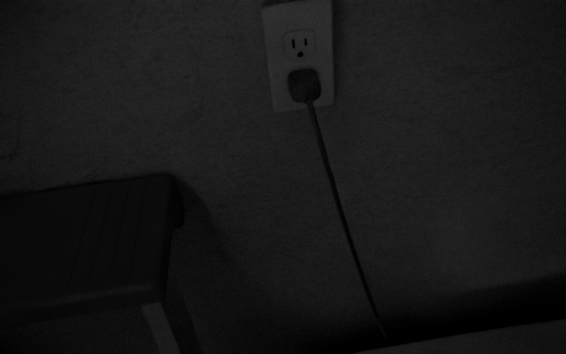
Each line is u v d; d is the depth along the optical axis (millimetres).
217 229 578
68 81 427
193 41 418
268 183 539
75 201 472
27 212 466
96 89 435
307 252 630
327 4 394
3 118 442
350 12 419
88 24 396
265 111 475
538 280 749
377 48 446
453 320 795
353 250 519
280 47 414
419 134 521
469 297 755
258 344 765
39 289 390
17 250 427
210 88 450
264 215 573
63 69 418
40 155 474
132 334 700
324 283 680
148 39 411
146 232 430
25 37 396
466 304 767
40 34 396
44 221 454
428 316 776
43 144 466
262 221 579
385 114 497
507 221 641
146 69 429
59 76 422
